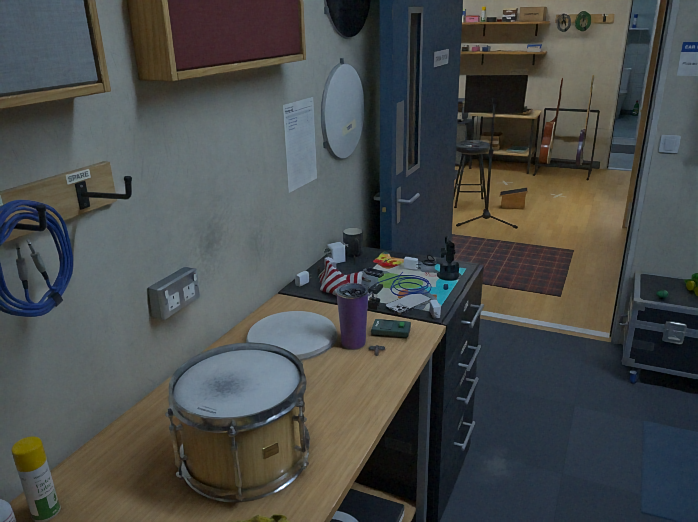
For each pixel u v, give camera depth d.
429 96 2.772
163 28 1.272
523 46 6.887
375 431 1.352
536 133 7.113
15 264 1.136
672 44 2.757
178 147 1.505
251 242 1.878
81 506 1.163
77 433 1.338
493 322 3.648
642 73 10.133
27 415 1.210
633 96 10.315
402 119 2.480
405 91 2.468
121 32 1.287
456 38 3.040
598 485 2.391
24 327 1.174
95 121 1.258
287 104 1.952
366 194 2.689
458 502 2.324
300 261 2.199
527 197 6.032
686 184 2.947
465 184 5.937
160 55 1.301
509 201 5.679
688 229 3.018
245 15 1.528
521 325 3.607
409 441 2.040
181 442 1.331
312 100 2.102
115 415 1.439
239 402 1.149
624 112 10.452
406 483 2.118
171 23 1.292
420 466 1.968
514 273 4.301
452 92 3.119
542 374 3.122
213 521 1.122
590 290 4.032
